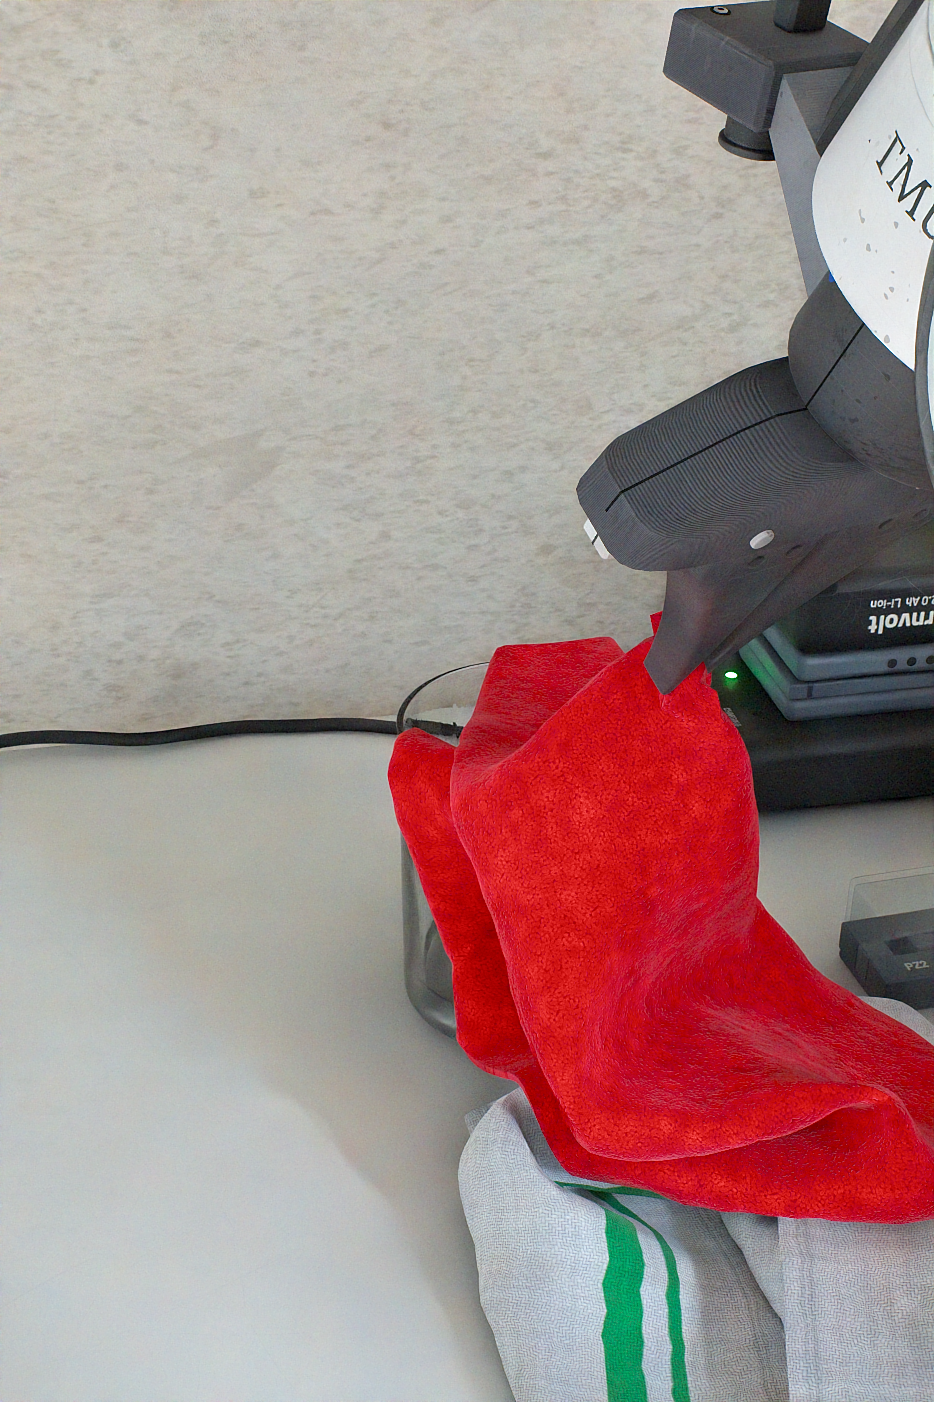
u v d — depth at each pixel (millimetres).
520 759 533
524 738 576
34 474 764
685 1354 505
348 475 794
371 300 759
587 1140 517
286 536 801
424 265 757
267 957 660
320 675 836
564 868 521
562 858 522
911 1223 520
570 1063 517
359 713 850
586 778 525
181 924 677
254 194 729
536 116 738
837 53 421
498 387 789
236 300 748
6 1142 577
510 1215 523
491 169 744
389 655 839
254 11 697
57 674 809
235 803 748
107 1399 493
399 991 645
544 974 518
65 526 778
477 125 735
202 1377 500
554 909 519
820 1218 522
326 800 751
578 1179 544
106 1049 616
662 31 732
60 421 756
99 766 771
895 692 742
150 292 739
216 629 815
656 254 776
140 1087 600
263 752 783
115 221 723
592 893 521
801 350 411
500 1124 531
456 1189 562
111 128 706
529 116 737
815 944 672
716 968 582
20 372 743
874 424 400
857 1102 519
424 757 569
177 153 716
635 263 776
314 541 805
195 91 706
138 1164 569
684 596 471
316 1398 494
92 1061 610
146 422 764
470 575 828
